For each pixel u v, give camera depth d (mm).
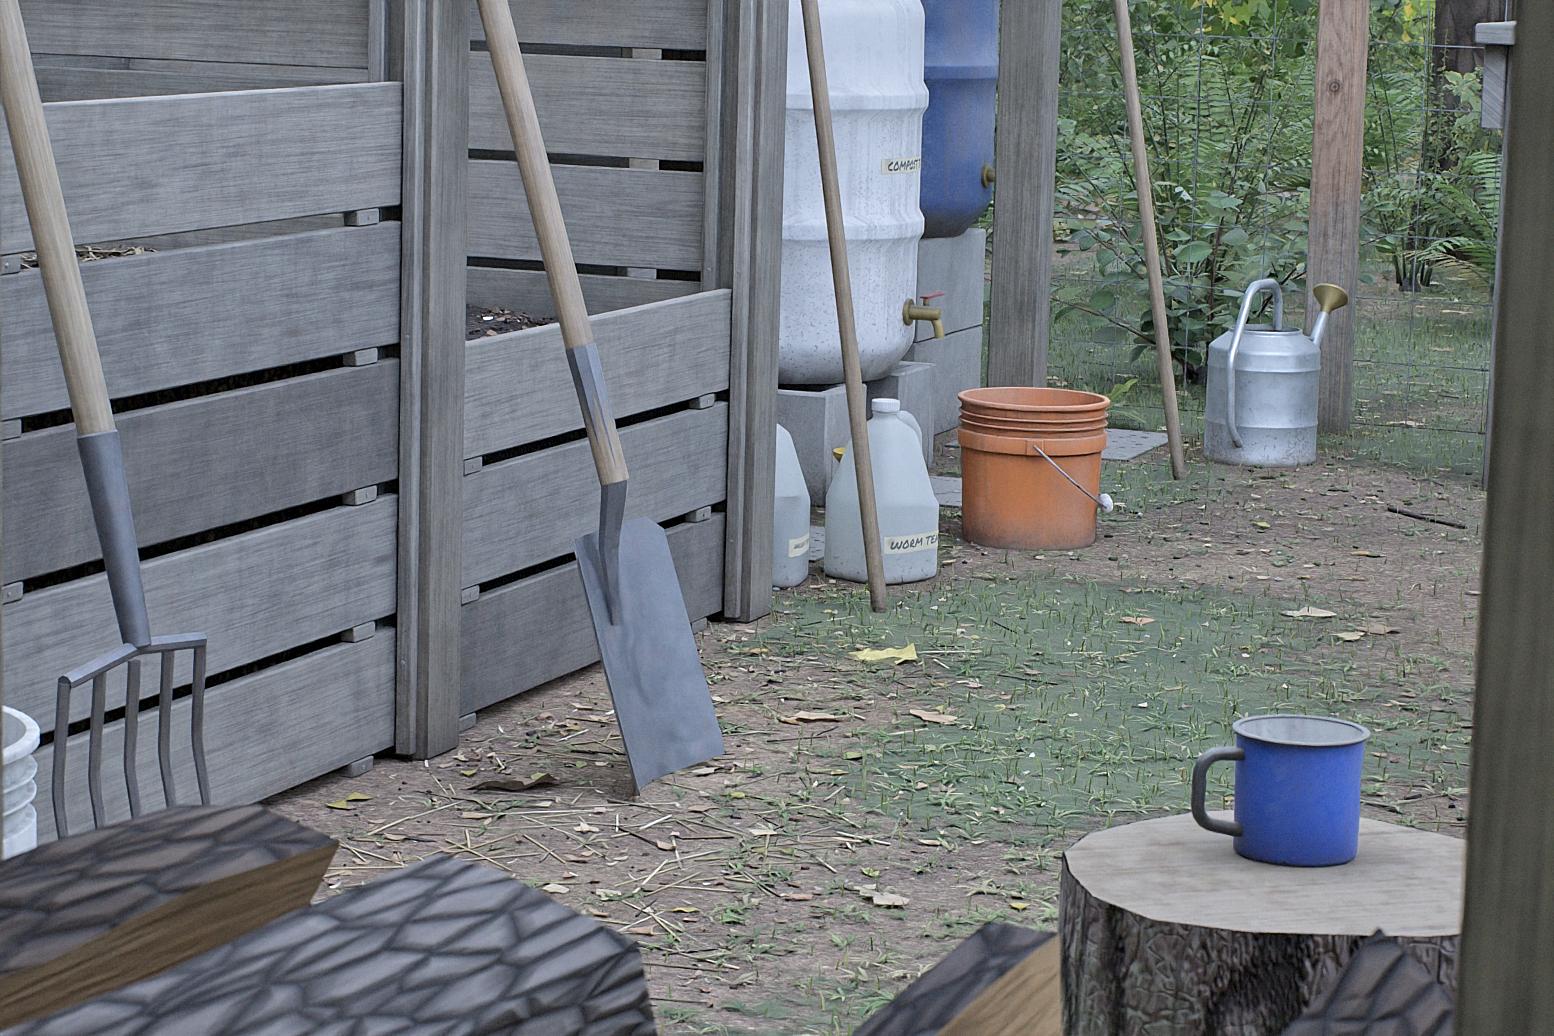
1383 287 10580
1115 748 4505
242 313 3920
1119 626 5296
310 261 4047
